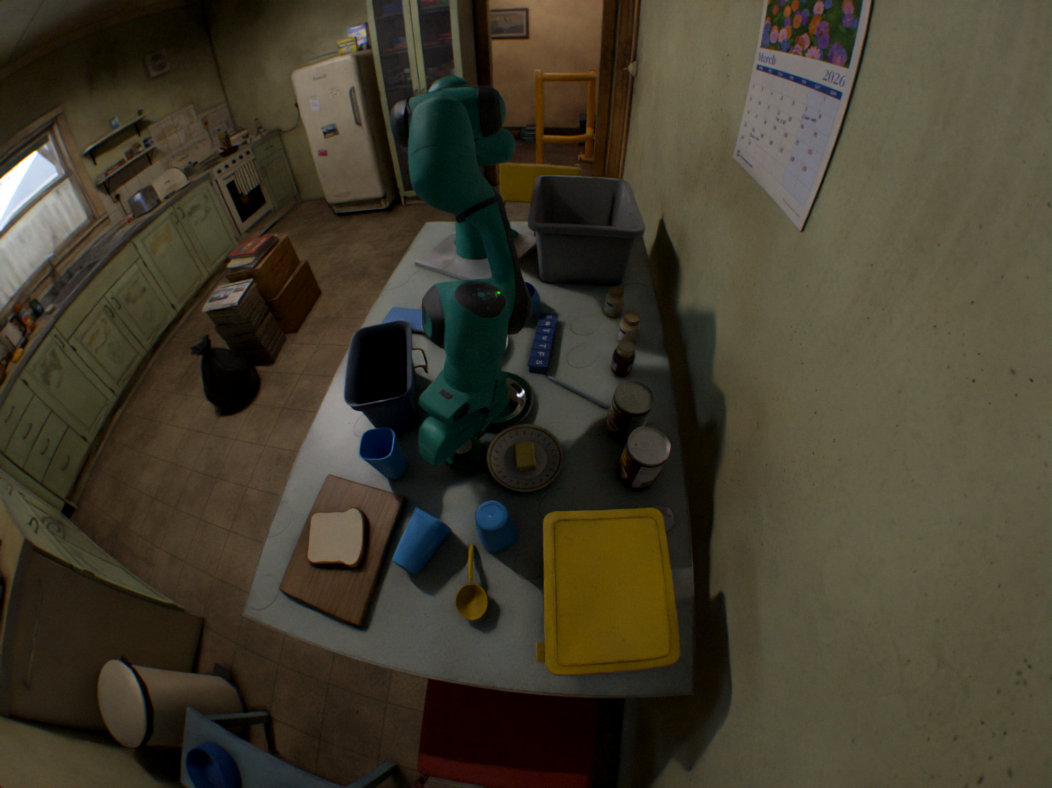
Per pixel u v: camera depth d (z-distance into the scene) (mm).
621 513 493
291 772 510
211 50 1810
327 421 764
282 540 595
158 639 760
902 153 193
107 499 1279
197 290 2317
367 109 2229
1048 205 62
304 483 671
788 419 427
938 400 189
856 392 298
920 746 96
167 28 1187
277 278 1834
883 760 121
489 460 693
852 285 301
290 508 637
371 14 1669
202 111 2096
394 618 527
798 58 298
